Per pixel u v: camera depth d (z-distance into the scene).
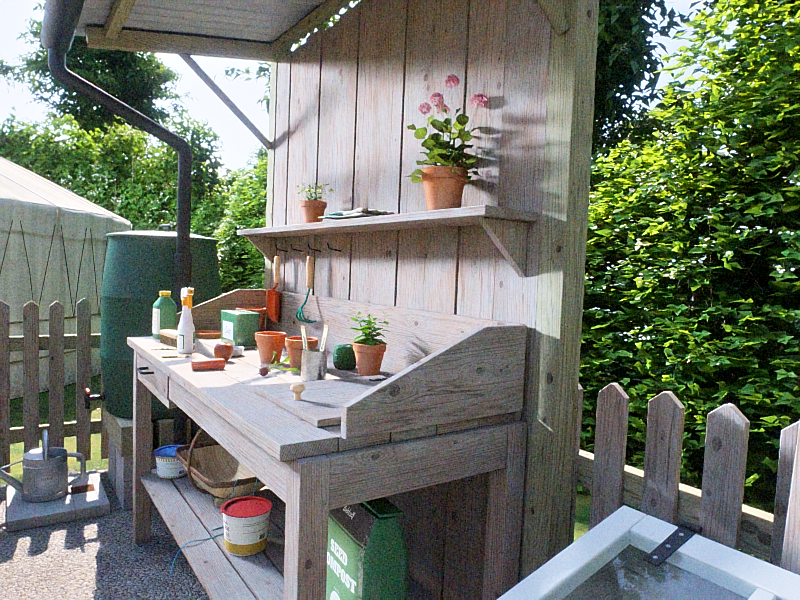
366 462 1.062
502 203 1.390
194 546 1.730
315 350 1.586
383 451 1.083
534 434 1.300
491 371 1.228
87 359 3.013
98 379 5.367
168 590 1.979
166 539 2.345
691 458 2.698
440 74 1.589
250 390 1.395
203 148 10.646
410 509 1.714
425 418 1.131
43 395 4.656
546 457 1.271
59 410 2.952
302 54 2.345
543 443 1.278
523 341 1.280
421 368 1.116
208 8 2.102
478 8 1.465
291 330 2.349
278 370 1.675
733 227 2.350
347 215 1.711
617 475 1.221
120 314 2.585
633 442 2.953
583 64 1.221
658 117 2.636
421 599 1.500
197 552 1.695
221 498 2.040
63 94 24.860
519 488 1.308
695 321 2.441
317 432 1.065
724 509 1.035
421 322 1.613
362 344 1.630
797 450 0.813
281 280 2.510
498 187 1.407
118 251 2.609
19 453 3.267
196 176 10.002
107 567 2.107
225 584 1.531
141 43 2.237
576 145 1.225
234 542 1.681
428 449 1.148
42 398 4.543
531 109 1.312
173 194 10.082
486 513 1.435
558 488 1.272
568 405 1.271
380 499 1.331
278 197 2.539
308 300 2.217
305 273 2.308
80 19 2.067
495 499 1.312
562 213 1.235
